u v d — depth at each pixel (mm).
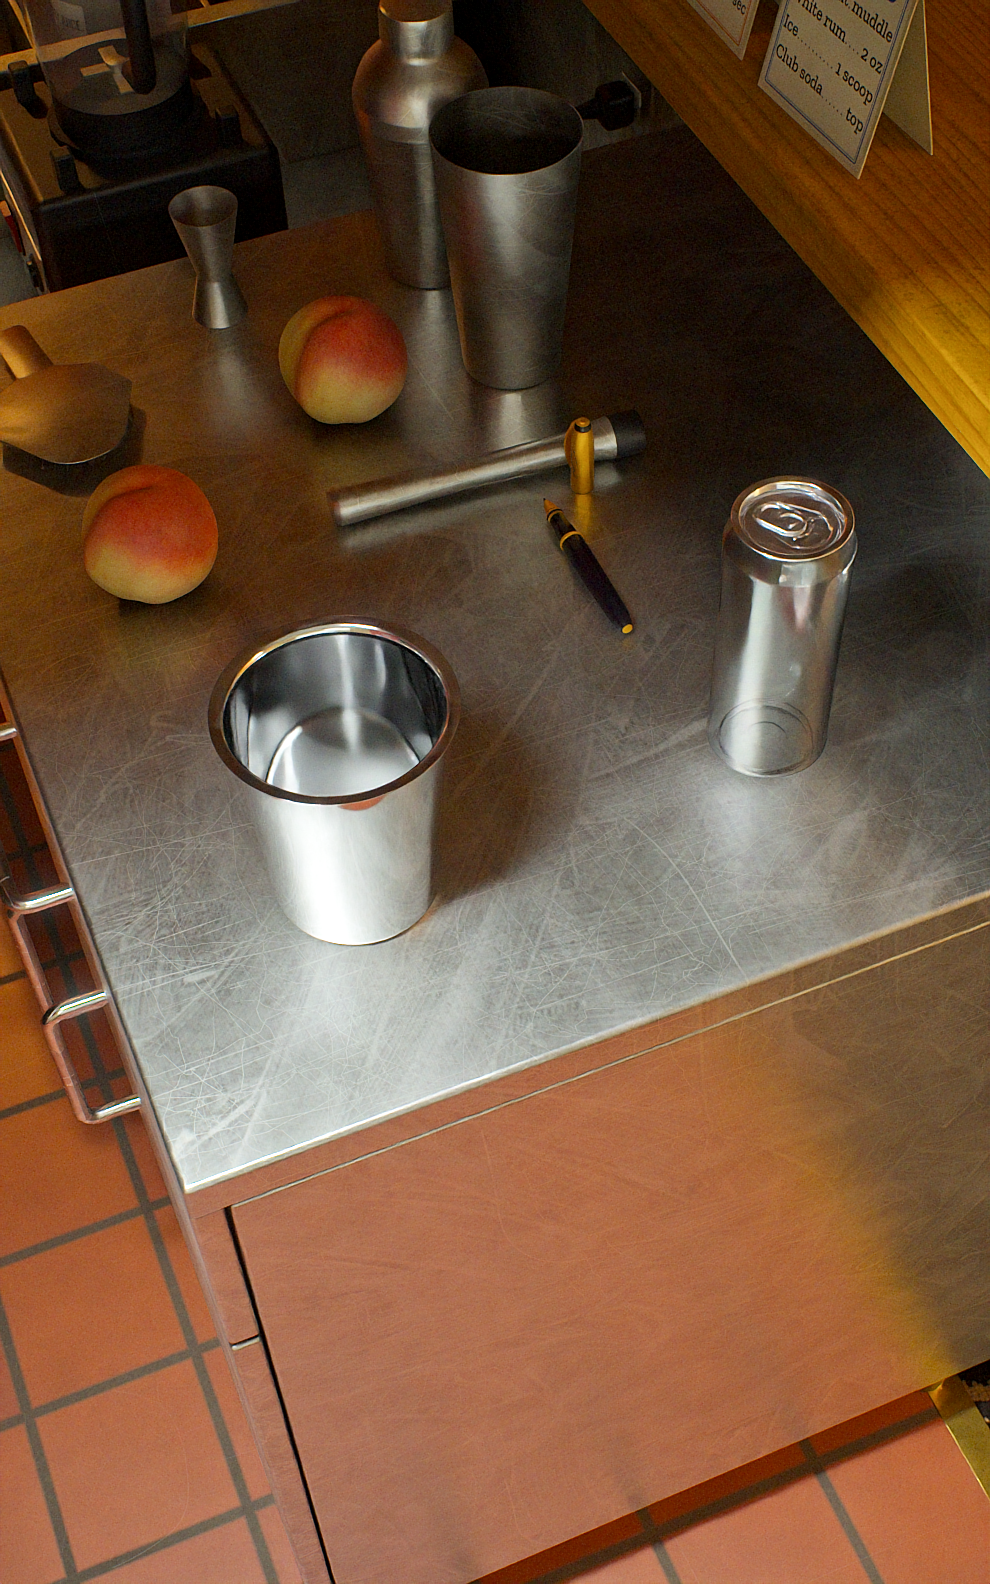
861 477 1254
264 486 1266
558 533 1216
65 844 1092
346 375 1246
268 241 1426
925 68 1065
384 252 1387
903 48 1076
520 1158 1066
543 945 1040
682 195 1445
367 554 1225
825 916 1046
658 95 1555
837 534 988
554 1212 1130
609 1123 1076
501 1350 1245
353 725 1046
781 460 1266
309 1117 981
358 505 1226
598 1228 1169
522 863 1074
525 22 1772
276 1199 996
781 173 1107
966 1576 1663
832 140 1110
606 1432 1427
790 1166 1210
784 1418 1559
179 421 1308
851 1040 1116
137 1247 1873
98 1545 1702
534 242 1217
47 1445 1758
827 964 1039
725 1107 1116
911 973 1084
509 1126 1035
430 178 1305
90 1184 1916
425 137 1277
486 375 1310
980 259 1051
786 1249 1305
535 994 1022
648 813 1093
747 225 1420
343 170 1886
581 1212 1144
